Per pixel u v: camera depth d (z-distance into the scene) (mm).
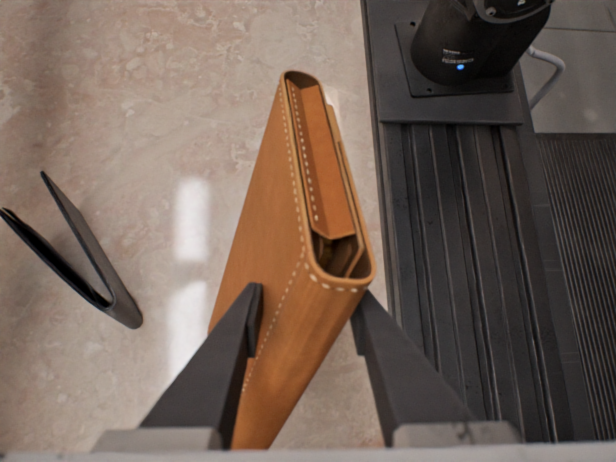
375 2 470
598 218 1265
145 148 452
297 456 69
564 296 445
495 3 334
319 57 500
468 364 375
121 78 473
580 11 1492
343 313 136
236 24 504
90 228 424
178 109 467
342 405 396
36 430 371
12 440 367
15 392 378
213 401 100
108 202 433
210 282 418
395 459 68
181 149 455
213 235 432
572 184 1291
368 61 488
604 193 1293
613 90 1407
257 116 472
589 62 1432
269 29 506
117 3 500
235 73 485
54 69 470
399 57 452
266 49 497
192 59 486
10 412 373
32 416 374
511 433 85
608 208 1280
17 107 454
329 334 142
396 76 445
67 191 433
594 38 1463
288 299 142
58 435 371
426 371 110
